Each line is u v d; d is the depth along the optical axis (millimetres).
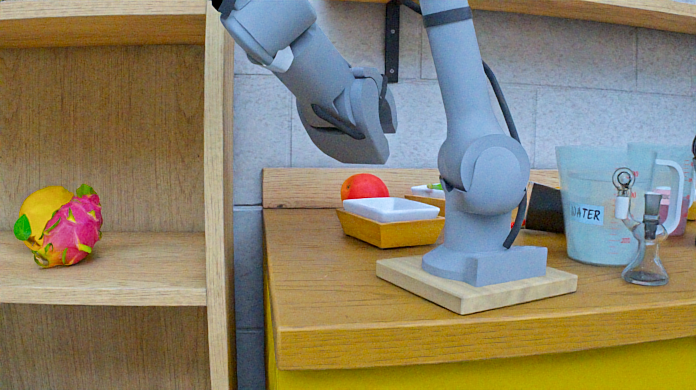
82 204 795
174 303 711
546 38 1117
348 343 495
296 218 972
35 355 1027
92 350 1044
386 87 698
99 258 833
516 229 565
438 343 508
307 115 674
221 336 721
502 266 555
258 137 1056
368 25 1061
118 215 1023
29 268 759
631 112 1167
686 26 1073
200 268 806
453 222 588
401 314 521
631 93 1162
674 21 1033
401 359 504
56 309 1024
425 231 778
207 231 703
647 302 547
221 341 722
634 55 1153
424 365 547
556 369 571
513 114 1125
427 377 549
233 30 537
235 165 1055
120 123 1004
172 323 1062
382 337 499
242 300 1087
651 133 1180
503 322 515
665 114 1181
